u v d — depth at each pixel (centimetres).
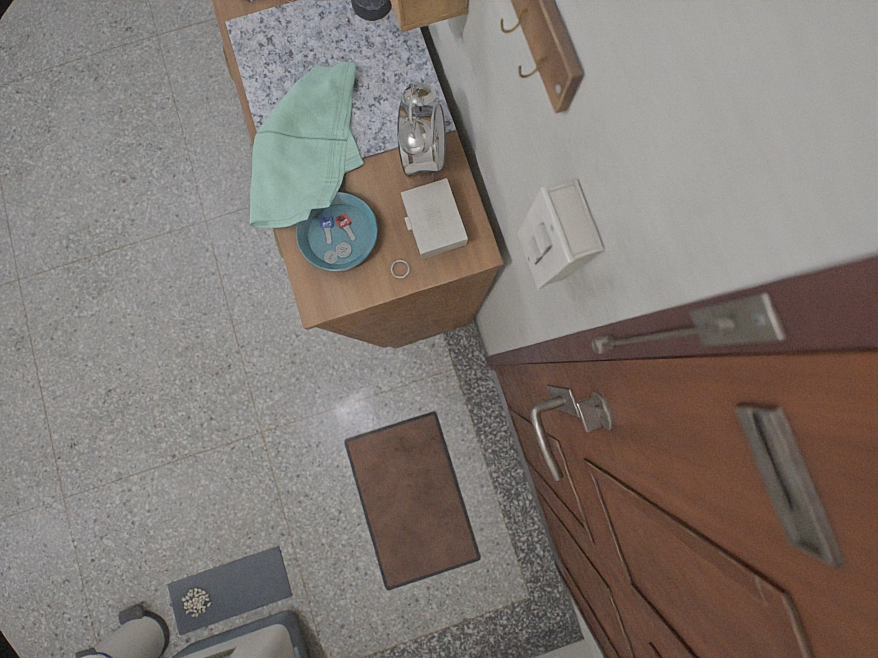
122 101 175.3
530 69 37.8
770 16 15.5
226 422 159.8
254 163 66.5
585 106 30.6
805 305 17.4
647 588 53.1
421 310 89.3
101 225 168.6
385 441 159.2
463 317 131.8
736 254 20.9
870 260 14.4
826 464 19.5
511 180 55.0
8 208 168.9
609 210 32.2
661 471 37.7
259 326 164.5
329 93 67.0
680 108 21.5
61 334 163.0
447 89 75.3
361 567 154.2
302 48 70.0
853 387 16.9
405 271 65.9
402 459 158.5
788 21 14.9
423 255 64.2
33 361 161.6
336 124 67.8
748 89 17.4
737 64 17.5
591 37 27.0
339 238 65.8
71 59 177.4
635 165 26.9
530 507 157.6
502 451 160.0
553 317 56.4
